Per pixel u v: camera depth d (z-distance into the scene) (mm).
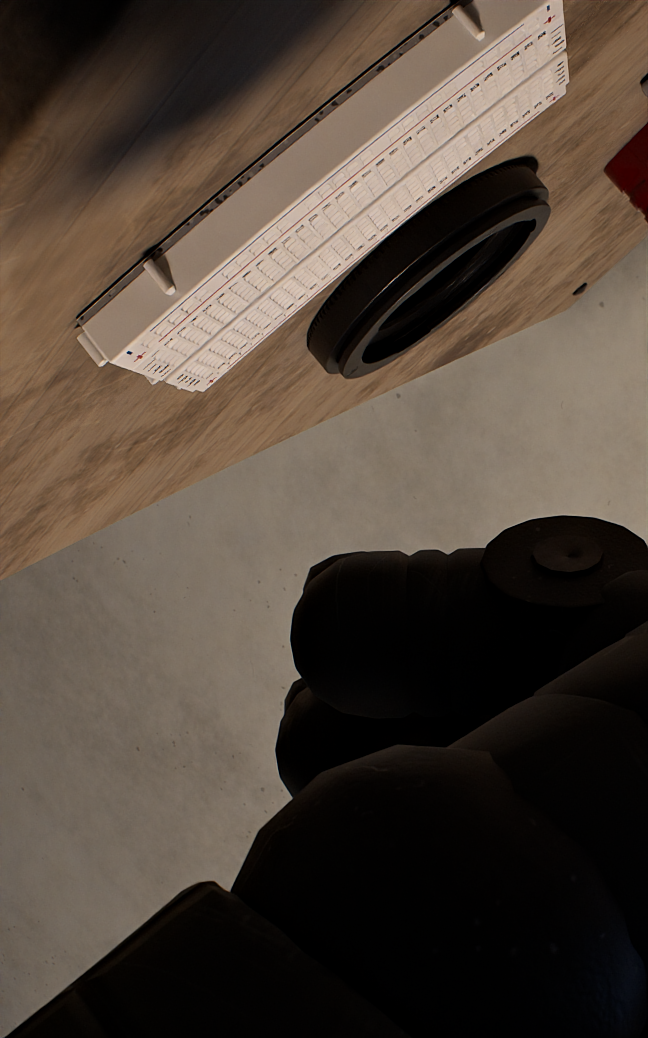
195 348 233
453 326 422
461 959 69
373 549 625
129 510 333
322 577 128
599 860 74
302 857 72
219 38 164
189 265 208
